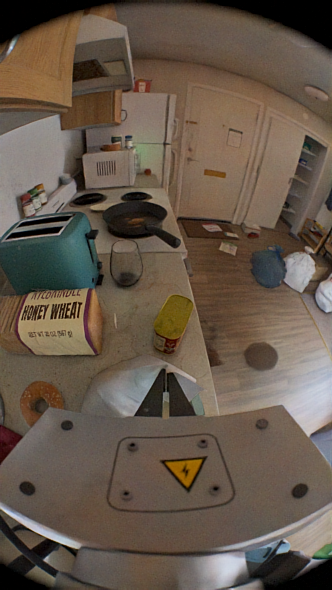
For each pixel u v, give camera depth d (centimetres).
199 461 5.2
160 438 6.6
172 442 6.3
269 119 142.9
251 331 152.7
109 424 7.4
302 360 134.7
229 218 275.3
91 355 38.2
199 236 242.1
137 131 107.3
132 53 62.9
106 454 5.6
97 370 36.2
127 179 103.9
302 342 146.7
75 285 41.9
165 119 101.0
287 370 129.2
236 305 170.4
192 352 40.3
